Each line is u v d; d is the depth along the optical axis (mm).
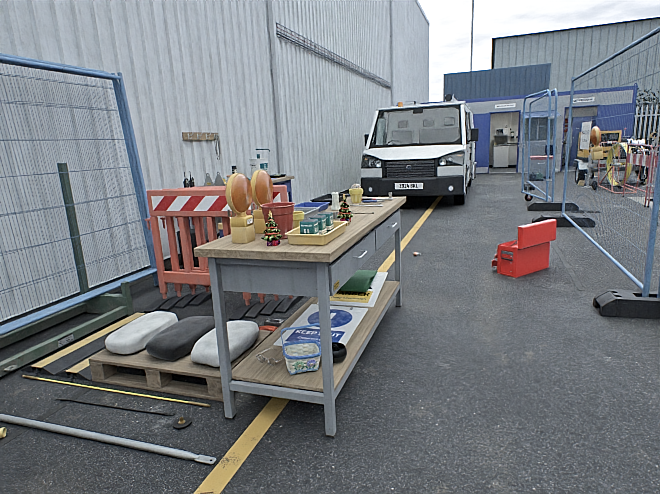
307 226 1959
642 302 3153
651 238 3131
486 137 15520
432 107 9064
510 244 4394
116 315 3567
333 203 2922
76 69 3613
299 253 1842
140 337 2666
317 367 2199
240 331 2634
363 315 2830
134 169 4212
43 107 3431
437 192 8186
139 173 4205
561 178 12818
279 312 3590
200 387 2495
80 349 3017
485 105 15394
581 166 10772
